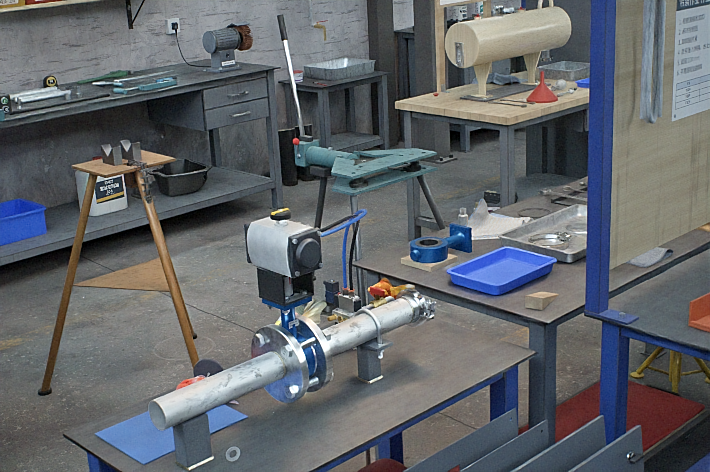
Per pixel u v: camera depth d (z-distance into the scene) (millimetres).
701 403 3704
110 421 2209
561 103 4998
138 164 3762
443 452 2179
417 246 2838
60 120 5941
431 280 2746
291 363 2098
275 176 6227
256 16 6760
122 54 6135
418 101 5212
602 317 2448
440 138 7174
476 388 2356
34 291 5151
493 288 2608
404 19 7704
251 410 2226
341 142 7124
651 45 2297
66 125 5973
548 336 2510
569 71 5513
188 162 6303
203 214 6281
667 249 2817
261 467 1999
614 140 2374
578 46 5848
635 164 2457
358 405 2223
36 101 5375
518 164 7037
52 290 5152
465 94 5329
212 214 6272
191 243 5756
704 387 3820
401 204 6271
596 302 2456
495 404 2465
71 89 5679
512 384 2444
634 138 2432
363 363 2320
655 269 2748
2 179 5766
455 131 8098
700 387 3821
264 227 2071
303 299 2108
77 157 6061
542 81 5049
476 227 3119
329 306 4667
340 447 2057
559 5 5871
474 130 8098
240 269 5308
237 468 2000
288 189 6725
